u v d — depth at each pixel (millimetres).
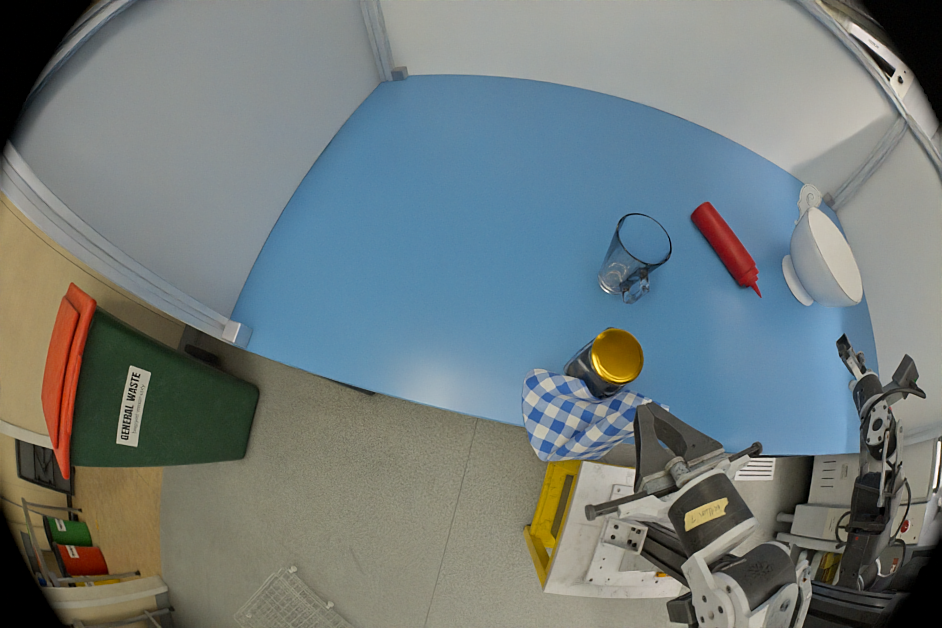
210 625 687
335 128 615
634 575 483
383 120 627
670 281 449
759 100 435
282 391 1146
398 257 482
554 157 551
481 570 898
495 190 522
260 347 441
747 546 800
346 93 595
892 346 288
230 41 229
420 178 542
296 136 501
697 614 105
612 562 501
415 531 956
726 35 324
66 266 383
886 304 320
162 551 821
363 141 601
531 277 459
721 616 83
